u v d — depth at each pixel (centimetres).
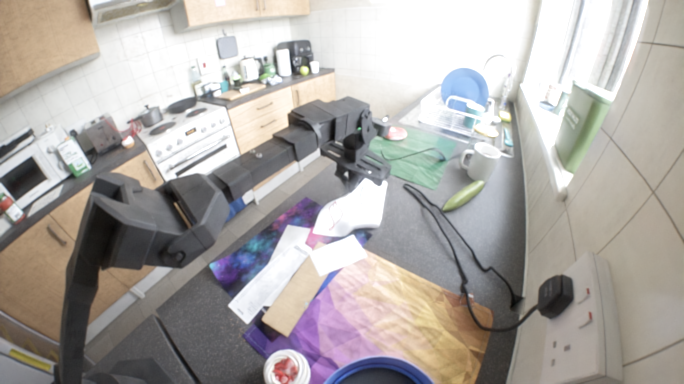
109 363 22.9
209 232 16.6
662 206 10.2
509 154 74.2
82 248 10.1
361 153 41.8
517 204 53.7
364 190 58.5
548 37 84.6
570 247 25.6
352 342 31.2
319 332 32.5
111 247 11.1
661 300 7.5
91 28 61.6
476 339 29.5
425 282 38.9
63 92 74.1
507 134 80.8
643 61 13.7
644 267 10.6
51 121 72.8
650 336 7.1
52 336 57.5
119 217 10.8
